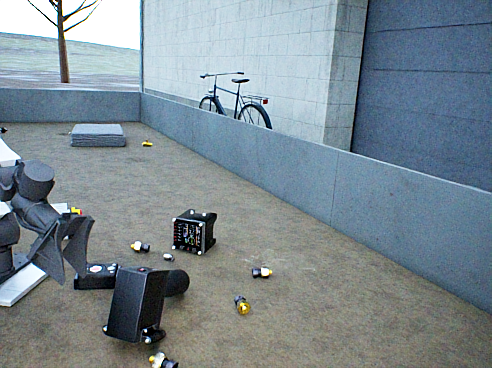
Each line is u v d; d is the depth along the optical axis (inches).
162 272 32.80
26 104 137.81
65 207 50.36
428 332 35.47
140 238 51.38
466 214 40.30
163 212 60.93
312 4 178.62
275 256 48.44
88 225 34.31
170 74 359.62
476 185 136.41
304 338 33.75
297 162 65.40
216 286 41.04
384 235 49.96
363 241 53.24
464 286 40.95
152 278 31.25
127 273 30.80
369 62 174.10
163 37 371.00
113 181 75.43
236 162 84.90
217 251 48.92
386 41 165.28
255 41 224.41
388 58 164.89
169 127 124.07
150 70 416.26
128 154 98.57
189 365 29.98
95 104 147.43
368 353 32.35
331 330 35.00
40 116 140.54
